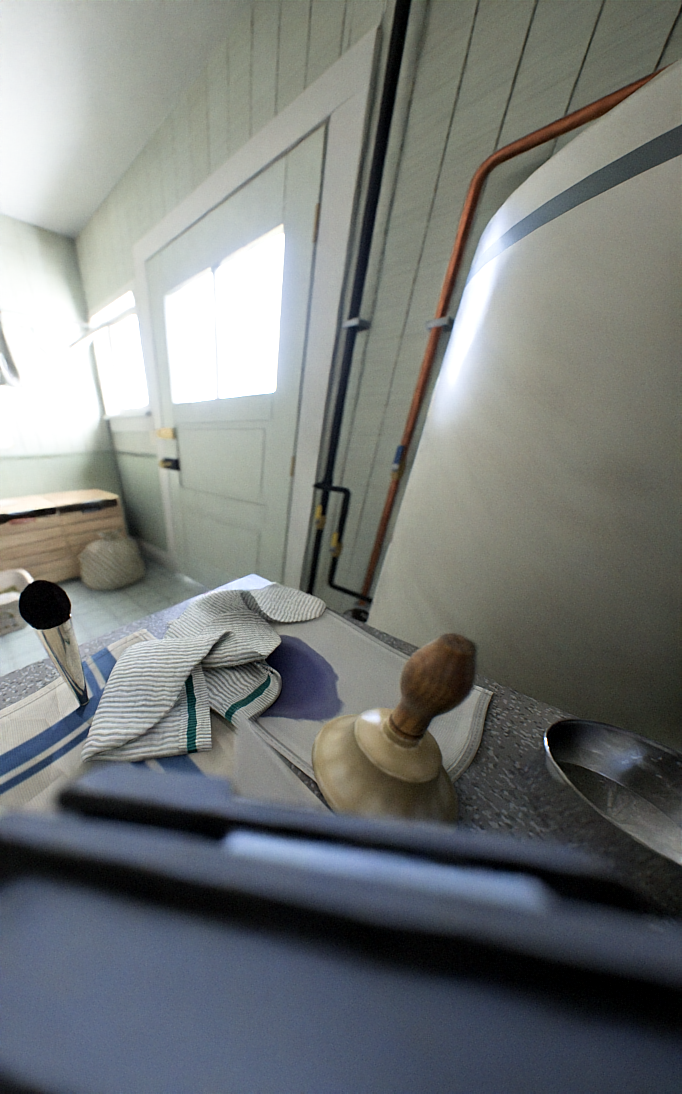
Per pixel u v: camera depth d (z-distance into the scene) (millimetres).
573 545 272
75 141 1084
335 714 236
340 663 288
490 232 311
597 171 218
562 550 279
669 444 218
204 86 880
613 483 244
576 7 455
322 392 915
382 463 879
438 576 389
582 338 238
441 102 577
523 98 513
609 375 230
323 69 682
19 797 183
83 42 808
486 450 314
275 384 1024
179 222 1081
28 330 1655
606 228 218
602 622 276
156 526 2108
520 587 312
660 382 213
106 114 992
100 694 254
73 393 1902
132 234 1302
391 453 852
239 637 310
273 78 754
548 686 322
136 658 272
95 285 1640
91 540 1938
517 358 278
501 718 233
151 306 1342
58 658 207
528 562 301
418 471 430
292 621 346
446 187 609
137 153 1131
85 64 856
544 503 280
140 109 976
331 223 753
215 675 266
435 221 636
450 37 545
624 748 182
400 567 464
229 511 1438
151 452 1815
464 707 241
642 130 198
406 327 732
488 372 305
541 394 266
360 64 624
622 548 251
